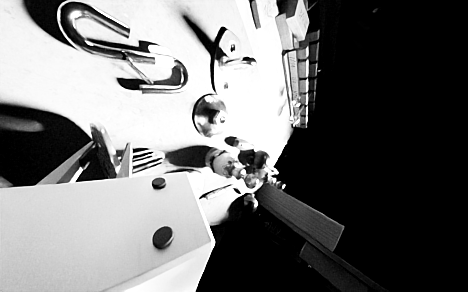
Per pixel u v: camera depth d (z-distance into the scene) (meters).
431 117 1.289
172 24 0.129
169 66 0.135
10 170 0.085
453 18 0.747
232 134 0.262
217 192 0.287
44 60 0.082
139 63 0.115
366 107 1.384
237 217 0.437
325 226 0.366
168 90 0.138
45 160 0.098
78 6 0.077
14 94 0.077
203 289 2.776
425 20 0.832
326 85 1.520
